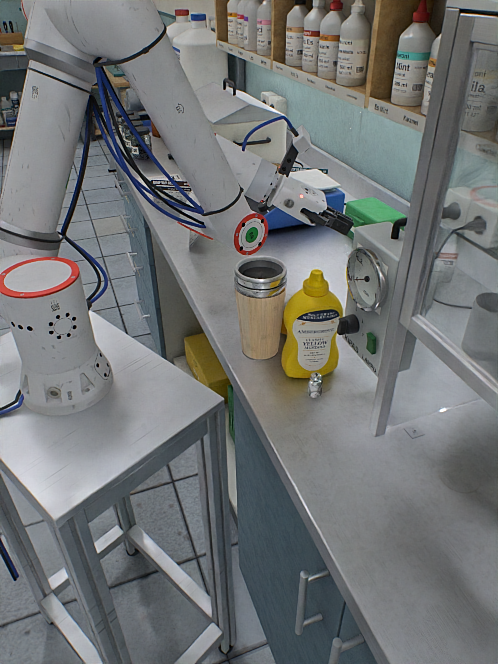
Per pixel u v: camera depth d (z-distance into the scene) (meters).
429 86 1.006
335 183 1.353
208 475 0.924
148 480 1.798
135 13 0.650
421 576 0.589
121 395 0.852
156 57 0.683
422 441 0.755
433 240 0.550
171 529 1.642
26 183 0.786
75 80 0.756
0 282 0.737
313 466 0.718
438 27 1.090
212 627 1.268
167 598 1.464
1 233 0.799
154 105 0.732
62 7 0.668
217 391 1.868
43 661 1.334
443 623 0.547
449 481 0.696
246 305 0.838
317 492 0.683
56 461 0.740
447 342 0.563
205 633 1.257
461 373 0.546
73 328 0.765
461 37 0.451
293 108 1.824
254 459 1.003
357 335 0.745
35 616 1.426
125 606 1.447
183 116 0.749
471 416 0.795
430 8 1.090
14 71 5.016
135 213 1.943
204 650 1.226
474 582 0.583
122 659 0.938
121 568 1.538
